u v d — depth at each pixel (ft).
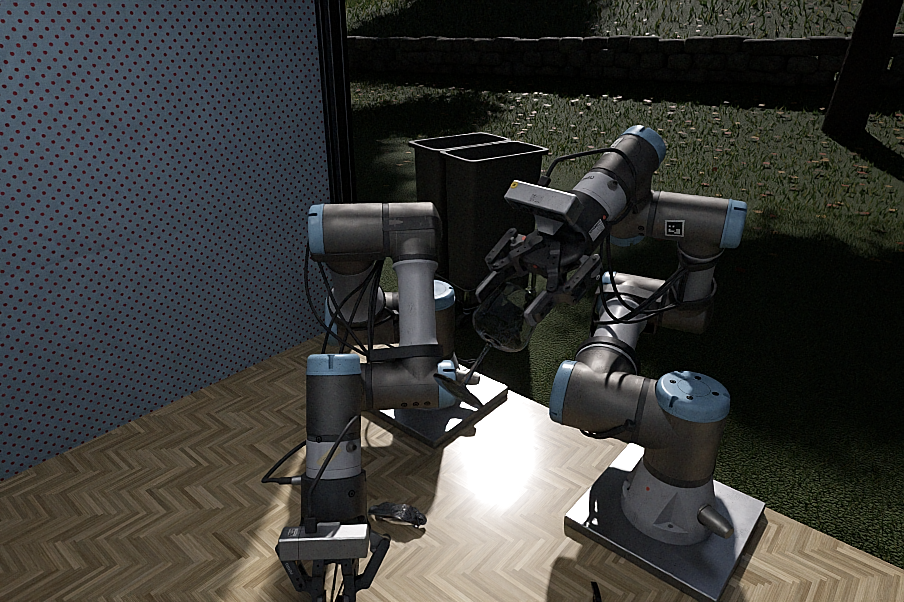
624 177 2.384
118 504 2.869
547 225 2.257
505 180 9.588
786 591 2.482
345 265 2.744
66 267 2.945
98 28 2.757
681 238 2.618
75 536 2.694
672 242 14.297
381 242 2.639
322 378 2.233
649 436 2.525
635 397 2.546
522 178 9.793
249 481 3.018
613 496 2.877
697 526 2.592
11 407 2.937
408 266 2.637
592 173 2.413
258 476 3.051
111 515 2.807
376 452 3.226
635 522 2.700
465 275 10.073
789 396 8.623
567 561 2.604
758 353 9.698
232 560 2.588
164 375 3.517
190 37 3.081
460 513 2.844
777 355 9.648
